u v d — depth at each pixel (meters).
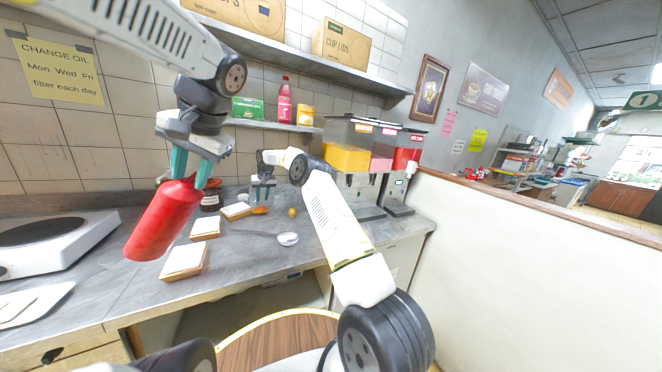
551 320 0.647
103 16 0.113
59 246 0.472
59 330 0.359
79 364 0.414
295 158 0.472
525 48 2.030
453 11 1.342
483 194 0.828
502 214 0.766
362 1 1.000
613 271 0.532
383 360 0.199
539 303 0.673
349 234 0.316
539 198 3.113
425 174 1.103
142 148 0.764
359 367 0.226
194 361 0.181
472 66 1.663
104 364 0.122
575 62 2.794
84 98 0.644
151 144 0.774
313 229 0.823
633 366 0.508
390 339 0.212
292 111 1.014
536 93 2.612
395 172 1.077
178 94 0.250
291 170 0.471
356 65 0.891
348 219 0.356
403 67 1.294
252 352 0.366
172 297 0.450
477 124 2.088
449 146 1.956
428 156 1.827
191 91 0.250
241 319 0.764
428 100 1.530
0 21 0.524
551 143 3.863
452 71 1.565
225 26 0.601
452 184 0.955
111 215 0.631
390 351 0.202
